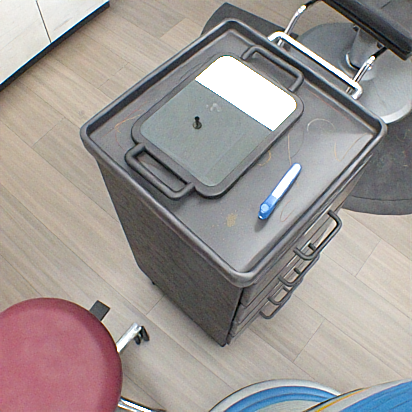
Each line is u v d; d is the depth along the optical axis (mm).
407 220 1623
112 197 972
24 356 892
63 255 1539
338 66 1857
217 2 2063
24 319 927
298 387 1209
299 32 1994
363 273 1537
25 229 1574
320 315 1475
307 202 738
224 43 876
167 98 799
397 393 417
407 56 1383
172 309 1474
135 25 1989
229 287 776
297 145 782
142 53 1917
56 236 1567
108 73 1869
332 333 1451
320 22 2027
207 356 1414
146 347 1421
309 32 1974
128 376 1381
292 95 809
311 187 749
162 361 1404
